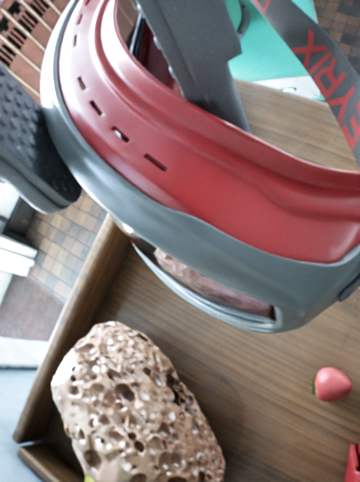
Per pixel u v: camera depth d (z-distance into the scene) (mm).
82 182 91
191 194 79
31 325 1537
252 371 280
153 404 213
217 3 63
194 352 300
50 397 319
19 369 487
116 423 193
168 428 209
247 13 551
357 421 242
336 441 244
